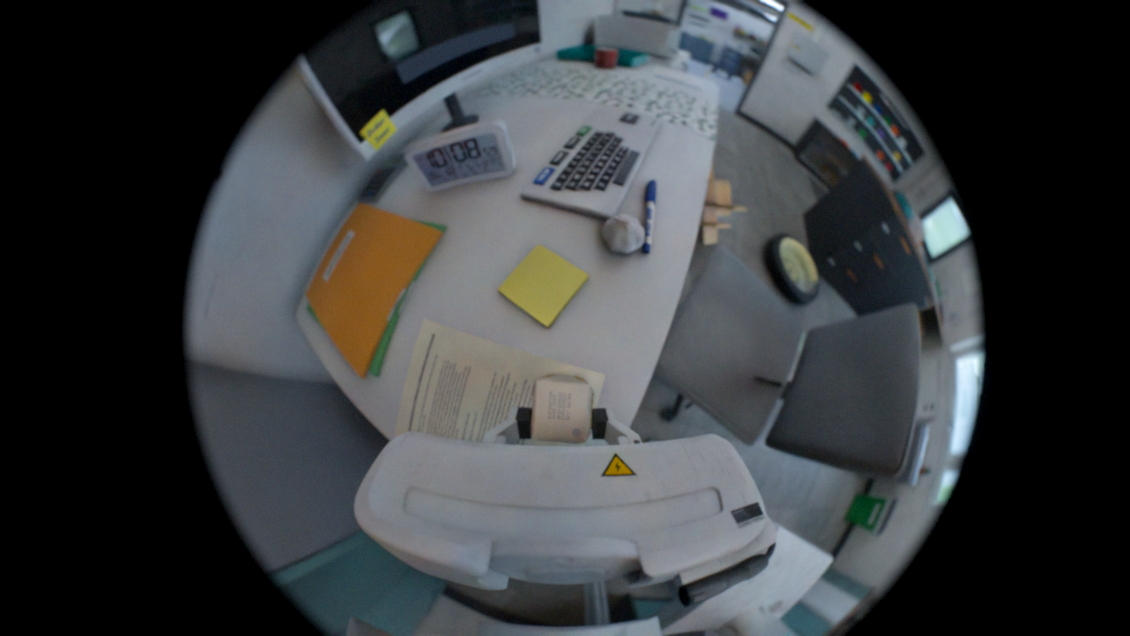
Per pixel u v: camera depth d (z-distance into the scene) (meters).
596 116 0.336
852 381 0.287
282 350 0.230
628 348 0.254
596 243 0.280
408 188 0.309
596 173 0.288
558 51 0.447
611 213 0.276
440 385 0.240
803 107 0.897
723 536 0.057
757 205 1.234
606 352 0.252
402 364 0.243
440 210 0.293
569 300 0.257
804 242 1.195
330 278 0.253
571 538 0.055
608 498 0.083
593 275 0.271
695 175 0.318
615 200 0.281
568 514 0.076
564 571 0.052
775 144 1.555
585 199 0.281
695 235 0.288
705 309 0.551
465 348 0.250
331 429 0.283
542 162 0.314
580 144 0.310
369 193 0.295
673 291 0.269
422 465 0.084
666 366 0.532
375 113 0.127
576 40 0.499
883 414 0.160
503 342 0.252
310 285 0.251
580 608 0.678
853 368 0.298
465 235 0.282
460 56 0.154
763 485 0.852
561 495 0.083
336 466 0.215
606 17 0.339
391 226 0.271
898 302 0.592
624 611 0.595
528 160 0.316
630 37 0.445
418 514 0.061
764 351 0.537
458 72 0.184
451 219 0.289
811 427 0.344
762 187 1.293
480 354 0.249
